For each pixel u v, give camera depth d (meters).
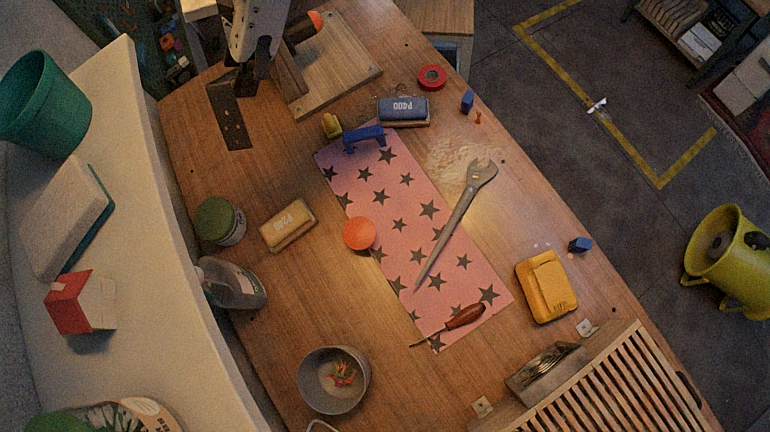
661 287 1.443
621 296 0.622
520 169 0.727
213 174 0.747
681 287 1.434
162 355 0.222
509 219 0.690
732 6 2.113
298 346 0.612
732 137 1.709
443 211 0.696
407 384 0.583
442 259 0.662
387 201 0.707
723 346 1.309
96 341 0.223
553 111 1.797
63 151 0.283
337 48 0.838
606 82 1.857
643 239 1.532
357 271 0.663
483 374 0.585
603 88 1.843
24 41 0.398
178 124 0.801
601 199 1.614
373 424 0.557
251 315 0.634
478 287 0.640
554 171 1.676
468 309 0.604
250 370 0.621
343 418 0.562
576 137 1.738
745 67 1.529
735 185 1.602
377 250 0.672
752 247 1.083
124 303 0.236
